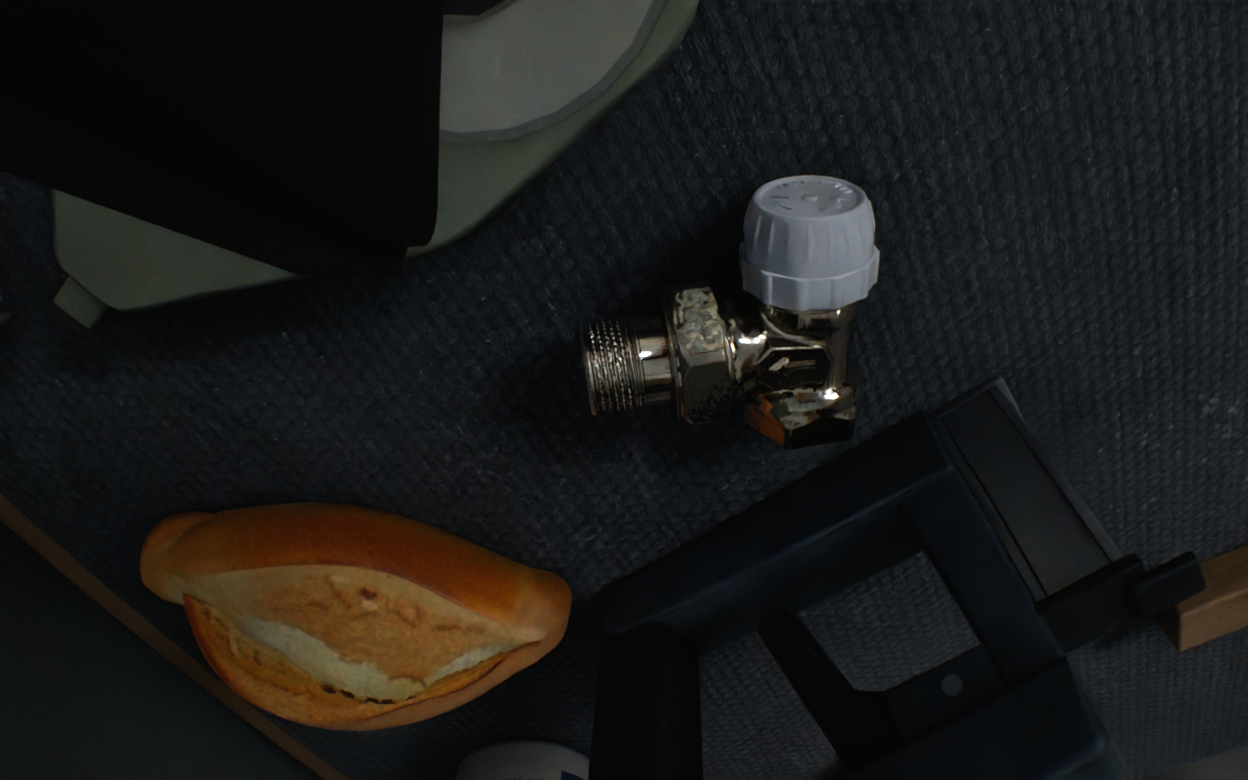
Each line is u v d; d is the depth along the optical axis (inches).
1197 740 15.91
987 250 8.69
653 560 11.22
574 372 9.33
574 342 9.10
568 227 8.30
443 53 5.86
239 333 8.77
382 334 8.90
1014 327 9.30
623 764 9.05
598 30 5.83
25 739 9.87
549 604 10.53
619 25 5.82
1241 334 9.55
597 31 5.84
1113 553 7.12
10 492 9.96
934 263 8.75
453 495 10.33
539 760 13.26
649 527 10.84
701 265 8.63
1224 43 7.40
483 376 9.30
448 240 6.86
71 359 8.82
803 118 7.75
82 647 11.31
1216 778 16.27
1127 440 10.49
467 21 5.74
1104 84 7.62
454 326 8.89
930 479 9.08
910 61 7.45
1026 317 9.23
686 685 10.11
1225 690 14.75
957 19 7.23
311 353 8.98
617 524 10.77
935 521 8.70
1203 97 7.72
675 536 10.96
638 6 5.75
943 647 12.92
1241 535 11.90
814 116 7.74
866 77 7.53
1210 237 8.70
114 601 11.38
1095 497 11.09
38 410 9.21
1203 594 11.71
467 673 9.99
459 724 13.41
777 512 10.28
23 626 10.51
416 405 9.48
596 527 10.78
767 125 7.78
